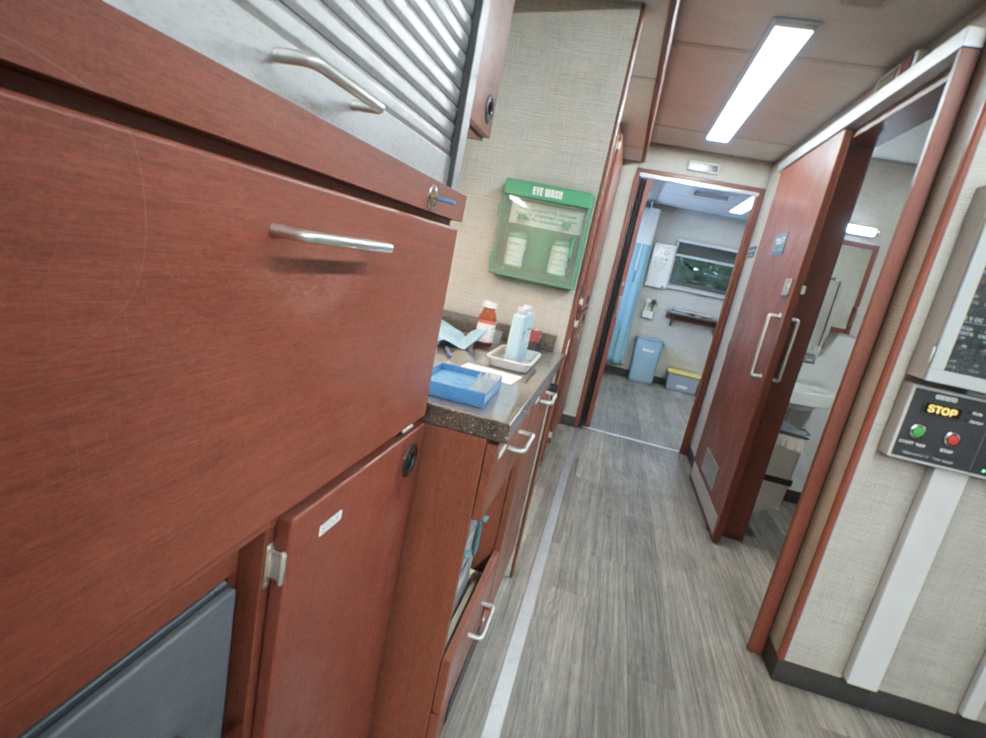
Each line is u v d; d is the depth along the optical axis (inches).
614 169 117.91
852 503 65.35
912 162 120.57
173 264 13.82
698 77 98.28
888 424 62.41
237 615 24.08
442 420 39.11
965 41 58.76
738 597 89.65
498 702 58.59
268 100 15.70
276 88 17.30
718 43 83.63
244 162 16.48
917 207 62.44
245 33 15.52
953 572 64.25
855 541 66.05
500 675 62.40
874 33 71.70
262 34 16.16
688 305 263.46
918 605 65.78
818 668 69.83
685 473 145.65
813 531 69.91
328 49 19.77
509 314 74.81
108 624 14.62
